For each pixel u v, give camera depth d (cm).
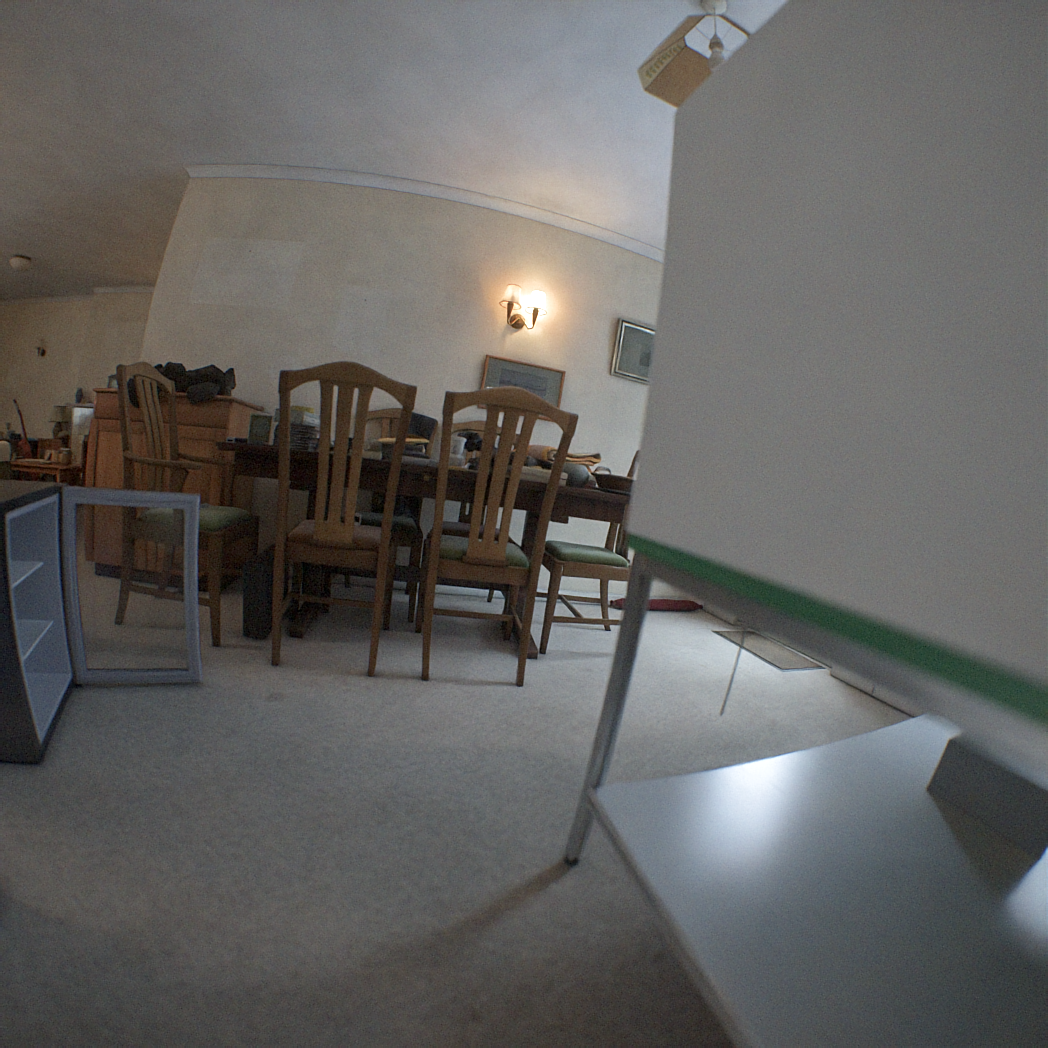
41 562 79.1
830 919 43.1
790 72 34.4
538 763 117.9
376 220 224.5
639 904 70.3
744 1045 27.9
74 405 350.7
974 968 25.9
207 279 202.3
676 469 61.7
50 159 121.7
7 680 53.7
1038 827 43.3
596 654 210.7
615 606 306.3
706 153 54.7
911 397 27.7
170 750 84.3
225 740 95.9
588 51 113.4
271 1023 34.2
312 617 186.9
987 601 20.9
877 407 31.1
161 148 152.6
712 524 52.9
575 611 215.6
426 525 265.2
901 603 27.9
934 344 25.2
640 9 88.1
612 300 272.7
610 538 241.6
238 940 45.9
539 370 265.8
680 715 156.6
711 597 53.9
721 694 178.7
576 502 177.5
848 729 149.0
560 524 288.2
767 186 42.6
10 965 18.8
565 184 213.2
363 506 253.2
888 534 29.7
